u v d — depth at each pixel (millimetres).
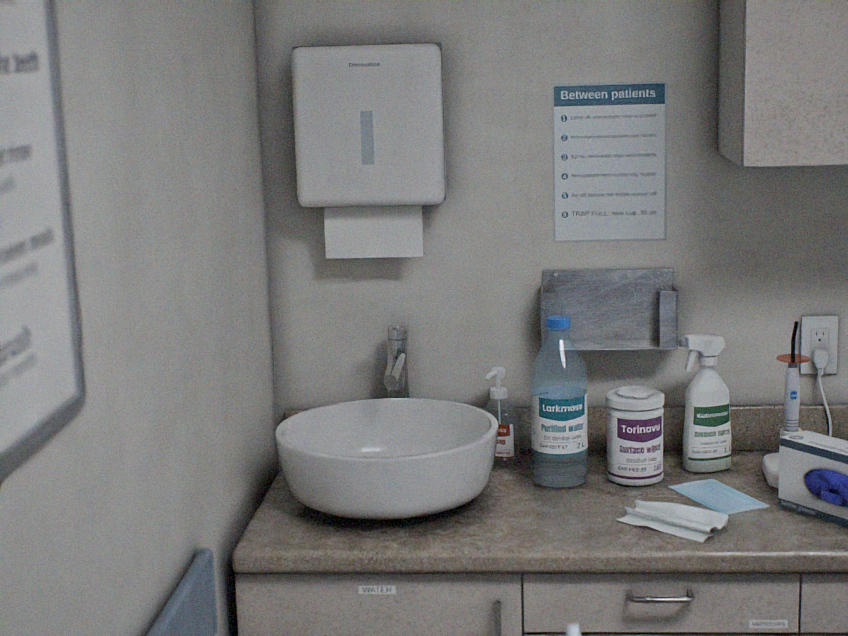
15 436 1399
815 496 2381
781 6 2305
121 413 1787
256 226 2677
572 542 2307
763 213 2700
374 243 2705
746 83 2334
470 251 2756
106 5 1749
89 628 1647
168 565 2003
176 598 1970
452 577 2311
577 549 2276
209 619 2133
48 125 1508
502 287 2766
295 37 2698
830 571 2244
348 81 2603
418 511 2368
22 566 1436
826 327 2726
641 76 2666
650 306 2747
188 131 2158
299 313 2806
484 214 2740
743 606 2285
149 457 1913
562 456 2564
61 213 1546
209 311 2280
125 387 1806
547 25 2659
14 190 1406
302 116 2622
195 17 2214
